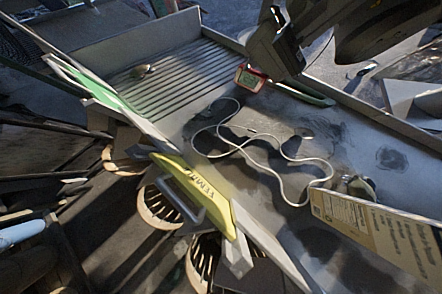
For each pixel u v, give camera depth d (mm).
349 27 181
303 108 359
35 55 576
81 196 1048
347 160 297
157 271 849
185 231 282
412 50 1686
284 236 242
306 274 182
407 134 311
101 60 386
